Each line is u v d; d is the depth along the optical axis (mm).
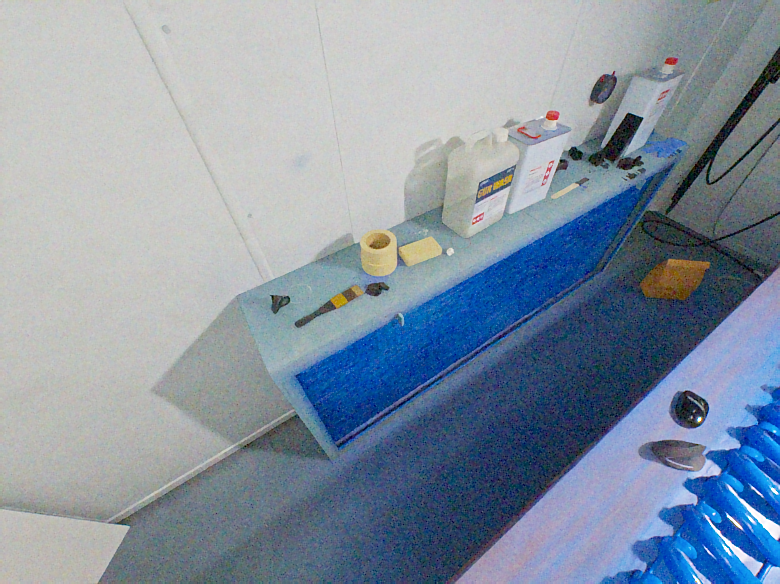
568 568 661
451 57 861
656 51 1384
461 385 1699
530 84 1089
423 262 1032
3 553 943
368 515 1343
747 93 1783
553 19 970
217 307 950
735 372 928
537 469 1439
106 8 488
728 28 1610
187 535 1312
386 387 1424
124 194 649
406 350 1293
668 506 726
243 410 1357
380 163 950
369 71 765
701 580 646
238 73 628
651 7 1185
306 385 1030
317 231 979
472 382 1709
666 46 1402
